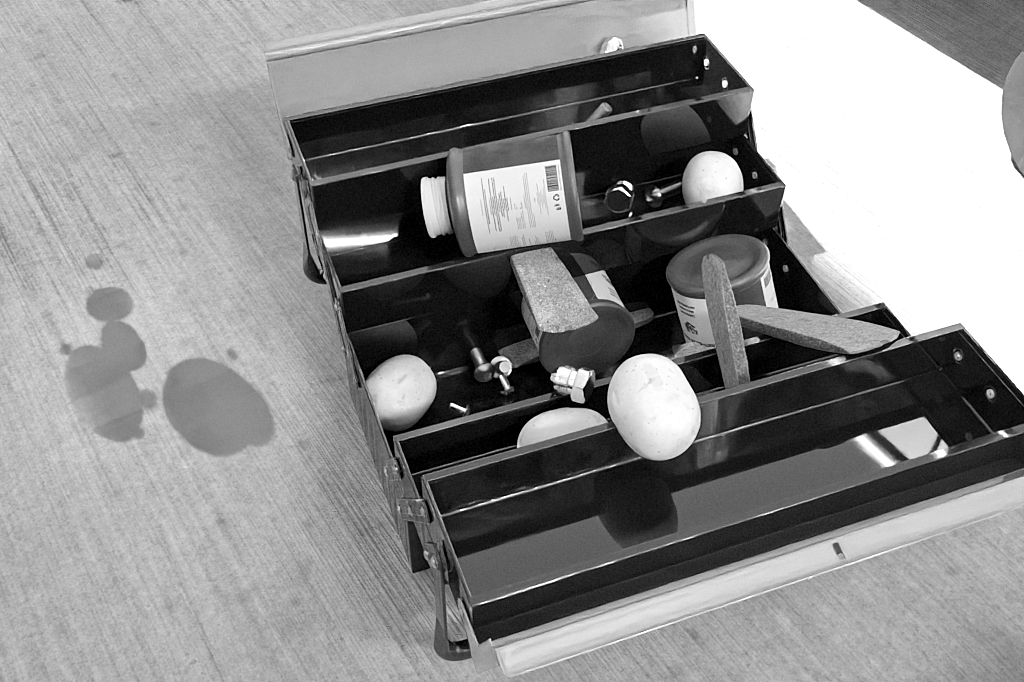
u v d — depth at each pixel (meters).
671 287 0.981
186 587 0.893
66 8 1.486
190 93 1.354
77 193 1.226
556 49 1.071
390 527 0.932
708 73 1.084
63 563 0.908
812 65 1.398
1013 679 0.841
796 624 0.872
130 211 1.205
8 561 0.909
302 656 0.853
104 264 1.149
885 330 0.809
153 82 1.370
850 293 1.122
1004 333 1.085
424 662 0.850
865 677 0.842
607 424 0.746
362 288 0.908
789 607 0.882
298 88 1.010
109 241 1.173
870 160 1.269
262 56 1.409
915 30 1.454
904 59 1.408
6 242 1.171
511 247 0.918
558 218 0.886
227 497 0.952
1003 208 1.212
